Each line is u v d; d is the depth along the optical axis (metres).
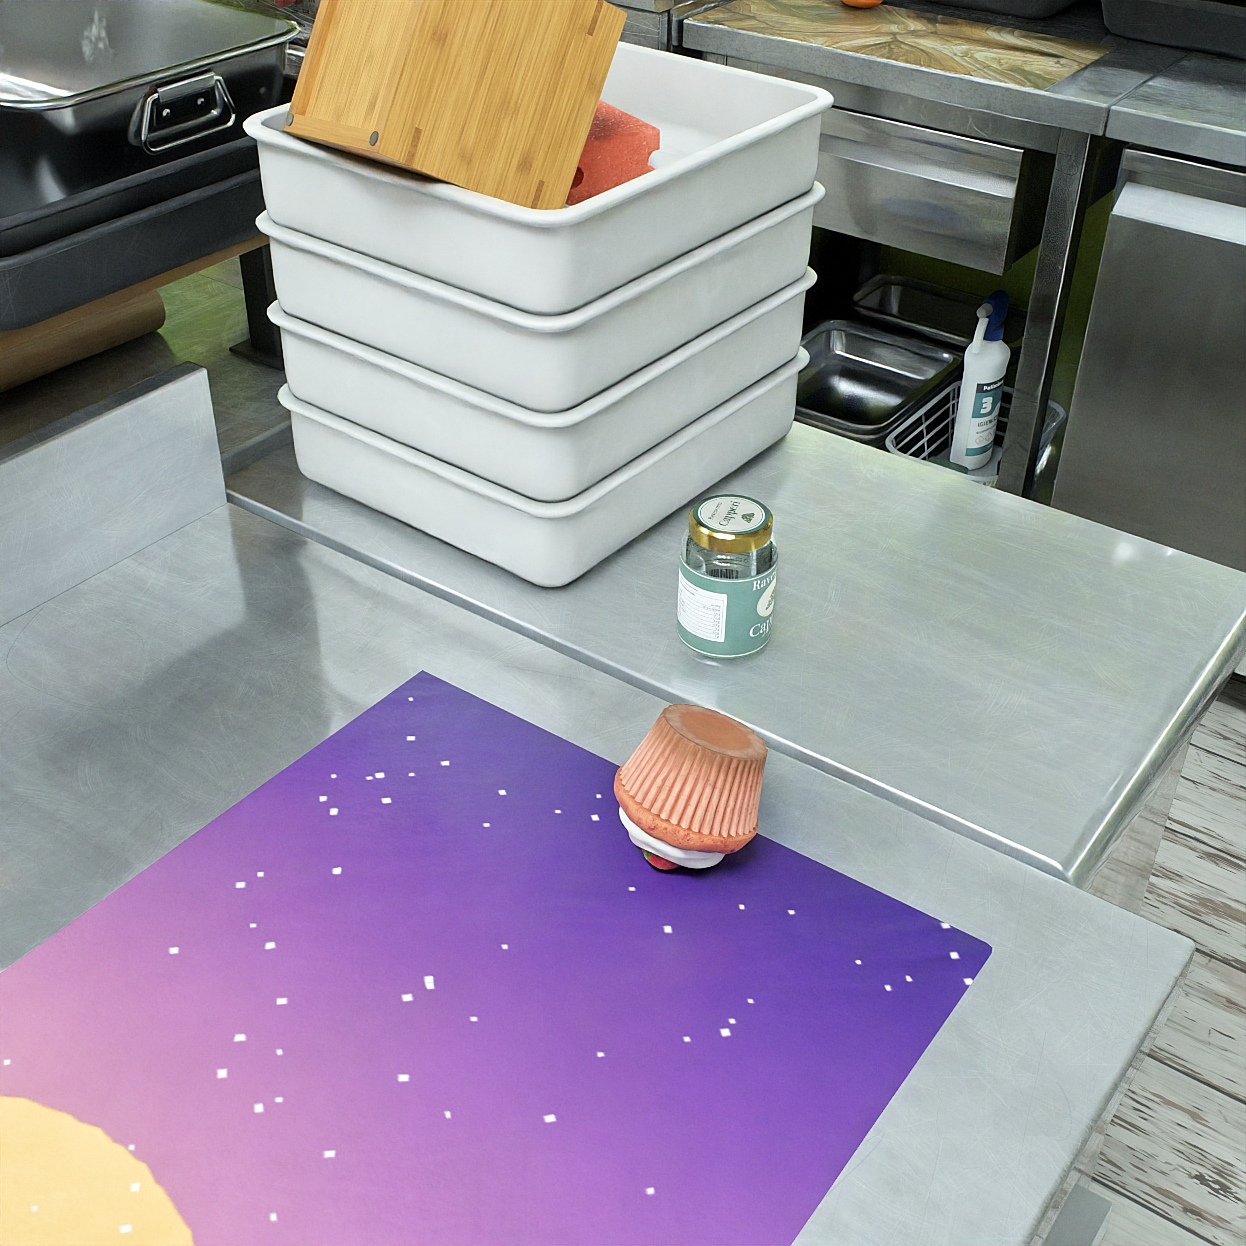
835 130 2.101
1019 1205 0.627
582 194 0.971
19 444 0.919
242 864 0.776
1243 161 1.758
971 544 1.027
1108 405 2.009
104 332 1.223
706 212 0.934
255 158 1.051
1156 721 0.879
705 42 2.098
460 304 0.884
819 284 2.738
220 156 1.016
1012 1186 0.634
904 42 2.022
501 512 0.955
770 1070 0.678
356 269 0.935
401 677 0.904
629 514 0.994
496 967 0.724
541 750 0.852
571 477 0.925
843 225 2.131
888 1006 0.709
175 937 0.736
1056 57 1.977
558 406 0.895
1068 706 0.888
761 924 0.749
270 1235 0.610
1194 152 1.786
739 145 0.925
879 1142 0.650
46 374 1.207
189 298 1.334
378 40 0.855
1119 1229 1.568
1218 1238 1.562
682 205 0.911
